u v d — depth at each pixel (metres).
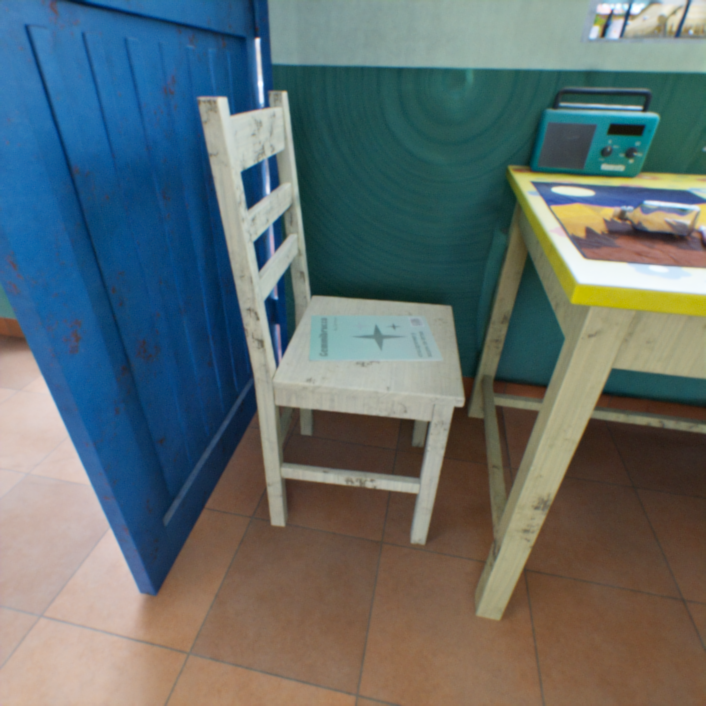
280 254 0.903
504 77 1.043
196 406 1.049
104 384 0.690
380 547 1.053
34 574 0.978
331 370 0.858
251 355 0.814
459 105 1.092
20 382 1.578
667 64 0.973
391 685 0.814
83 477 1.215
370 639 0.880
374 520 1.117
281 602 0.938
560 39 0.986
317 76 1.118
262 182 1.263
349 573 0.996
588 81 1.016
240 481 1.215
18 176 0.502
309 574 0.992
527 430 1.419
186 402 0.997
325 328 0.992
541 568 1.017
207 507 1.140
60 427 1.384
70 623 0.893
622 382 1.413
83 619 0.900
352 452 1.319
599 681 0.826
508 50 1.015
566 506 1.167
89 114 0.617
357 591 0.962
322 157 1.222
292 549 1.044
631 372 1.388
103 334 0.698
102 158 0.651
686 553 1.057
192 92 0.871
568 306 0.631
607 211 0.734
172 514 0.963
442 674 0.831
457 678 0.826
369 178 1.228
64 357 0.602
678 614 0.935
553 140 0.993
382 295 1.414
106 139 0.655
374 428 1.411
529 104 1.062
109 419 0.711
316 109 1.160
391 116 1.134
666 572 1.015
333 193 1.269
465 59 1.039
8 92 0.479
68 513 1.115
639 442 1.382
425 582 0.982
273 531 1.084
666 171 1.081
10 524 1.084
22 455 1.279
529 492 0.699
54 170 0.570
